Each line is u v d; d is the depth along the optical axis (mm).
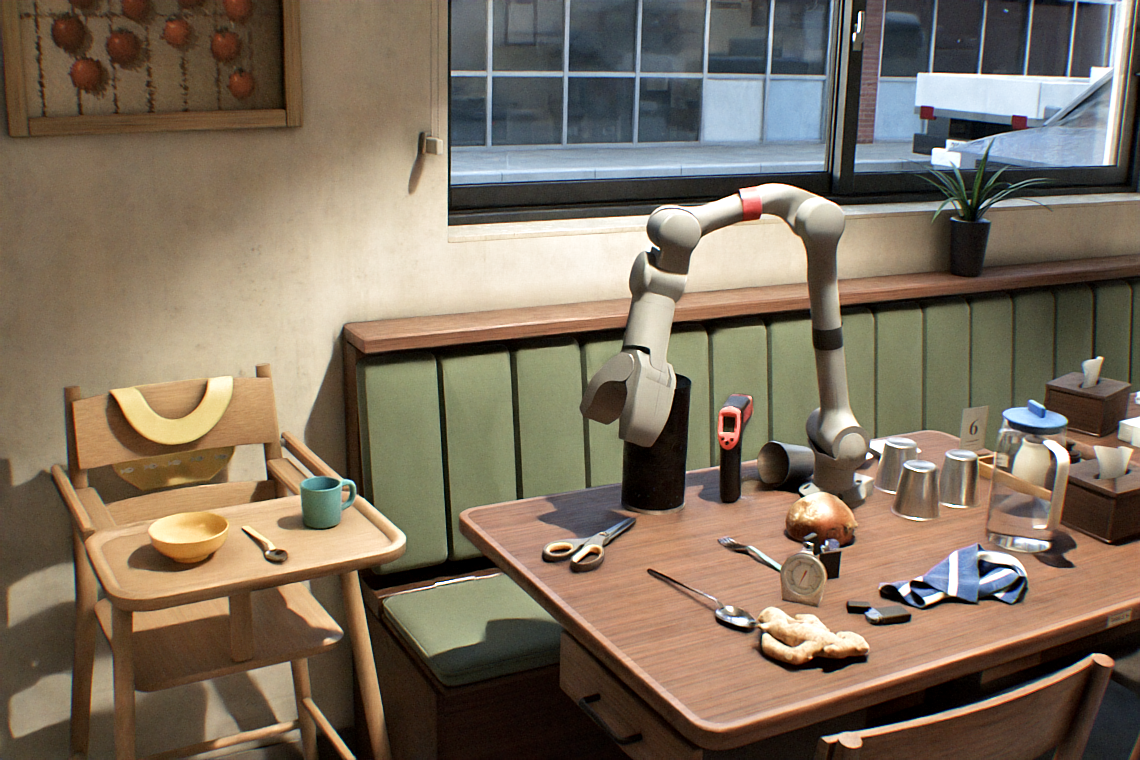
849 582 1659
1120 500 1778
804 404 2638
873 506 1932
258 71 2056
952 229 2837
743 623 1533
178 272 2087
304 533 1778
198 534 1724
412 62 2186
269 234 2144
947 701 1976
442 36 2199
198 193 2069
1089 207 3119
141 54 1961
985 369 2883
